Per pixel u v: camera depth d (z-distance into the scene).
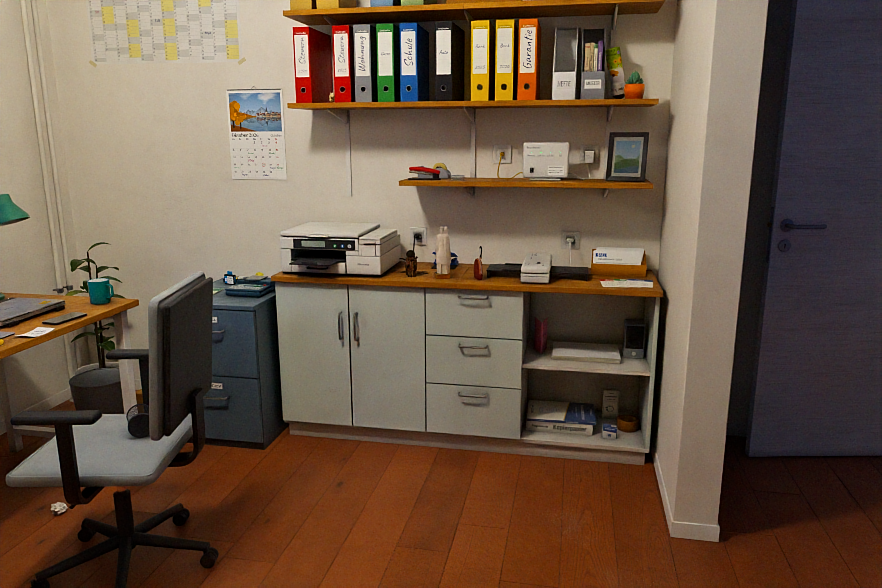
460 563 2.315
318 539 2.454
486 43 2.832
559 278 3.004
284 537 2.467
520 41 2.805
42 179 3.521
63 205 3.673
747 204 2.173
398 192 3.352
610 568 2.286
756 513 2.613
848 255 2.853
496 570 2.277
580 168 3.158
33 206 3.470
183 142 3.518
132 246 3.710
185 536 2.475
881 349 2.947
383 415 3.146
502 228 3.290
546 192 3.212
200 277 2.255
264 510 2.644
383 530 2.509
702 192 2.192
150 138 3.549
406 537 2.465
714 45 2.092
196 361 2.186
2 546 2.418
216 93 3.425
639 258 3.053
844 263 2.860
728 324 2.266
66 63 3.550
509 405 3.014
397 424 3.142
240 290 3.144
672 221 2.793
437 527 2.527
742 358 3.202
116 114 3.557
